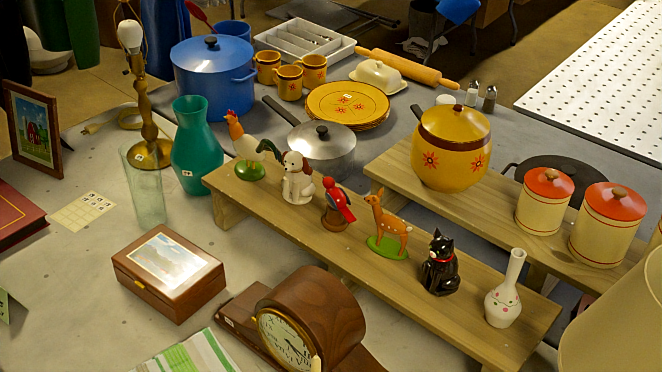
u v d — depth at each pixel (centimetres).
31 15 192.0
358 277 119.7
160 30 224.2
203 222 151.1
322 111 186.5
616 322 80.7
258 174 141.3
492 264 142.7
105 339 123.8
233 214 148.2
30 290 133.0
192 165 149.9
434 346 124.6
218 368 117.2
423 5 385.7
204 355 119.4
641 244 126.1
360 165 170.6
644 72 218.8
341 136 163.3
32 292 132.6
